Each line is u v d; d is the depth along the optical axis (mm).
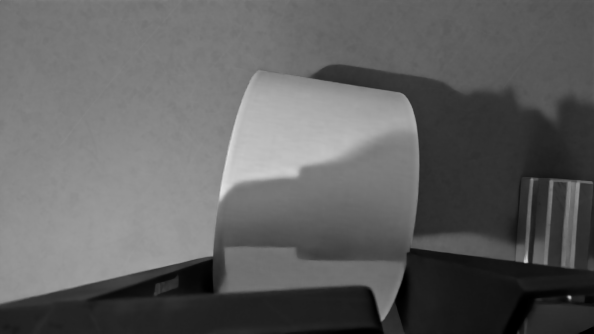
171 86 236
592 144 240
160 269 105
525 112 239
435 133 239
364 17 236
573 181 214
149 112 237
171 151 238
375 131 124
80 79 236
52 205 238
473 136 239
